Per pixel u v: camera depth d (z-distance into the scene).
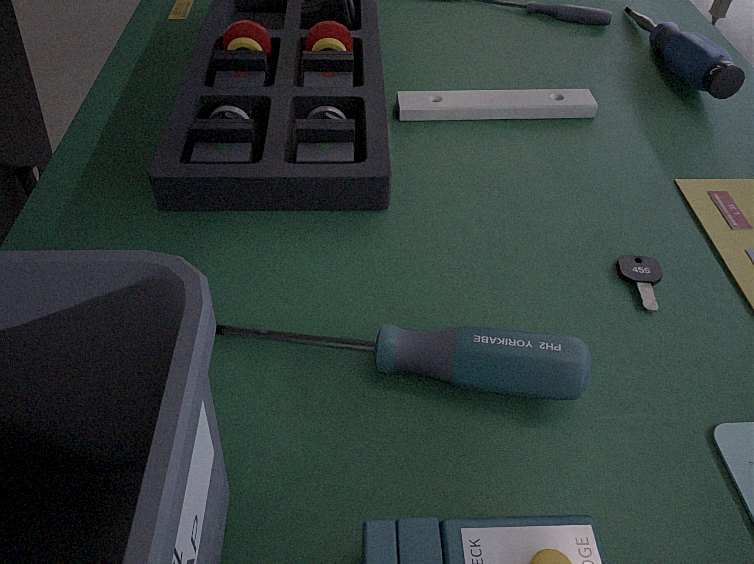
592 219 0.414
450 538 0.230
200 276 0.189
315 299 0.358
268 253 0.383
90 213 0.406
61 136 1.866
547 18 0.636
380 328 0.344
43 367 0.224
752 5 2.689
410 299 0.359
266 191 0.399
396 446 0.294
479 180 0.441
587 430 0.302
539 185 0.438
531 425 0.303
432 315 0.351
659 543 0.265
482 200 0.425
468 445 0.295
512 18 0.633
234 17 0.599
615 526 0.269
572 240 0.399
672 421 0.307
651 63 0.572
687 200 0.428
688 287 0.372
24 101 0.640
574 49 0.588
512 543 0.229
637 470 0.288
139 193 0.421
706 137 0.487
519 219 0.412
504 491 0.279
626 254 0.391
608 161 0.461
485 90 0.506
